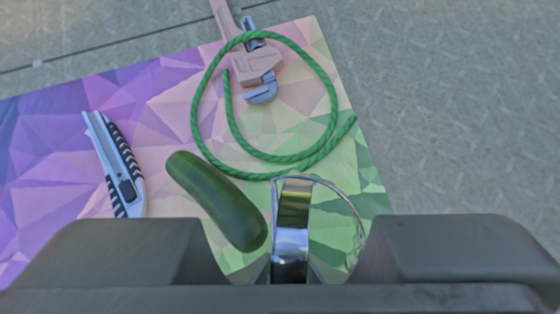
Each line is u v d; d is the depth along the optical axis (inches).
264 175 13.83
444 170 13.90
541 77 15.08
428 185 13.72
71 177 14.76
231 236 11.54
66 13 18.06
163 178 14.44
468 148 14.16
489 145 14.15
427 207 13.43
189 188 12.74
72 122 15.70
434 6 16.76
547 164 13.72
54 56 17.12
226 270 13.04
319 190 13.89
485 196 13.44
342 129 14.32
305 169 14.06
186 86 16.00
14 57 17.26
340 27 16.67
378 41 16.25
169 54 16.69
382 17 16.72
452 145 14.24
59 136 15.49
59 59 17.04
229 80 15.71
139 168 14.56
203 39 16.92
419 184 13.76
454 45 15.92
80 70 16.73
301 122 14.99
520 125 14.36
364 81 15.55
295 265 4.67
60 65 16.91
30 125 15.78
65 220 14.10
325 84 15.32
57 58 17.07
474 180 13.68
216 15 16.43
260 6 17.42
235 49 15.73
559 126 14.24
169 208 13.99
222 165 14.10
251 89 15.73
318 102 15.28
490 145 14.14
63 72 16.75
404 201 13.56
